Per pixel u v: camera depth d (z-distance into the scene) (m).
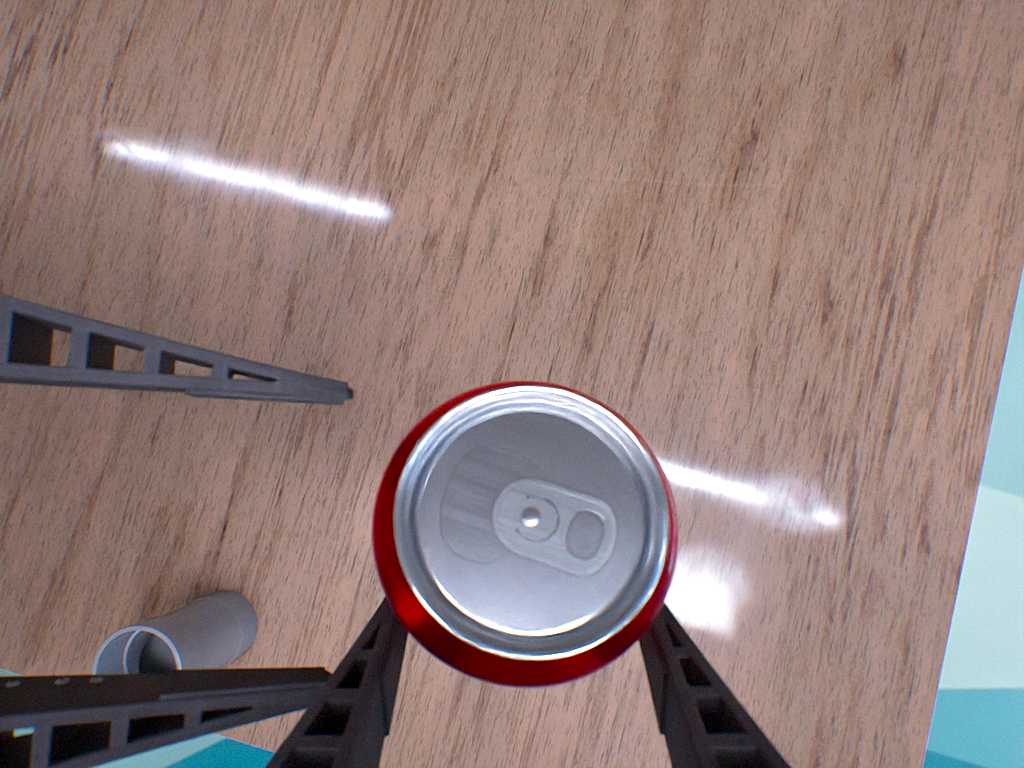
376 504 0.147
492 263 0.551
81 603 0.541
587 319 0.542
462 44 0.571
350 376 0.548
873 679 0.503
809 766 0.499
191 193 0.571
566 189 0.553
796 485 0.520
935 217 0.534
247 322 0.557
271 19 0.583
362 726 0.131
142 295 0.564
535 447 0.143
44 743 0.135
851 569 0.512
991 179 0.535
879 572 0.510
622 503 0.140
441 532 0.137
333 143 0.568
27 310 0.138
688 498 0.523
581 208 0.551
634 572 0.138
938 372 0.522
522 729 0.513
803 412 0.525
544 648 0.129
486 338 0.545
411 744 0.517
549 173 0.555
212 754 0.527
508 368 0.541
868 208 0.538
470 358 0.544
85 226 0.573
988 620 0.505
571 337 0.541
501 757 0.512
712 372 0.532
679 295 0.540
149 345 0.146
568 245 0.549
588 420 0.146
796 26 0.556
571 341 0.541
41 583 0.545
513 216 0.554
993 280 0.527
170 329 0.560
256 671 0.160
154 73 0.584
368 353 0.549
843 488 0.518
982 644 0.504
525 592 0.134
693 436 0.528
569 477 0.142
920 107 0.544
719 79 0.555
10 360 0.138
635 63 0.561
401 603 0.138
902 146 0.541
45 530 0.549
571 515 0.139
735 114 0.552
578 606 0.134
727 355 0.533
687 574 0.518
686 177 0.549
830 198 0.541
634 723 0.509
